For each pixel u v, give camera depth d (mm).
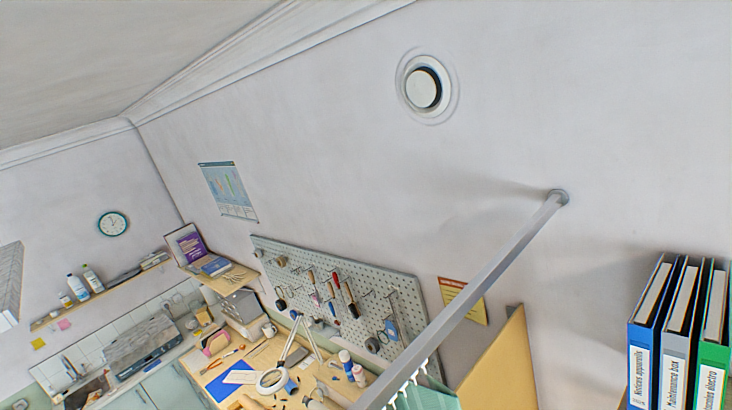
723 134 654
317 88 1372
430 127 1101
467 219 1163
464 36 904
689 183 723
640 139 748
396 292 1584
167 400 3162
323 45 1250
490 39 865
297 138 1614
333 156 1494
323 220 1780
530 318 1168
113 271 3324
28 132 2273
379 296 1699
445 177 1148
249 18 1205
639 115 731
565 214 934
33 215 2912
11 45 739
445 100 1011
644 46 676
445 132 1072
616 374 1040
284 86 1507
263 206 2188
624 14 675
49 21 686
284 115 1603
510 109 909
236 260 3053
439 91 1022
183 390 3248
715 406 615
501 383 1097
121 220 3312
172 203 3616
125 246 3373
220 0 913
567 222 939
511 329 1109
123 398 2930
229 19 1134
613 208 846
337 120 1377
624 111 746
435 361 1624
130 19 833
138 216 3425
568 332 1091
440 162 1135
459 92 983
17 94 1179
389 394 530
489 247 1153
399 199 1340
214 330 3127
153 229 3521
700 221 738
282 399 2355
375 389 523
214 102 2014
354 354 2257
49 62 951
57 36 781
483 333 1355
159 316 3443
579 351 1094
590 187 861
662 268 775
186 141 2597
